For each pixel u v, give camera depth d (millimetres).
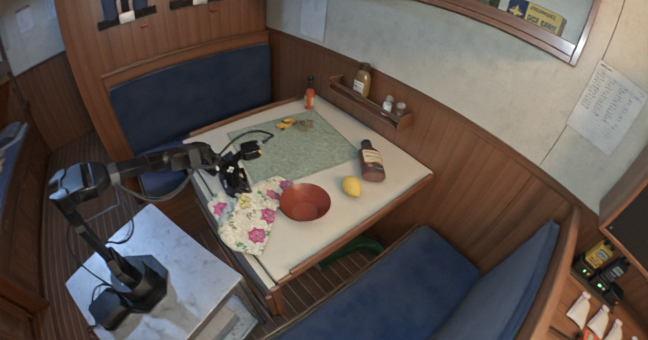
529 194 709
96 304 491
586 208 547
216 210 761
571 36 412
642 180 307
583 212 559
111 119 1118
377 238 1528
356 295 874
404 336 769
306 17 1134
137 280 556
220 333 907
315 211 812
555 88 517
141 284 558
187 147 537
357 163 996
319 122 1163
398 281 927
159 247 723
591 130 471
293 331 760
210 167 555
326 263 1387
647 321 350
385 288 902
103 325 463
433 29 725
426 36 758
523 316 416
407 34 808
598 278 476
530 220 734
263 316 1082
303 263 662
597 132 458
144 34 981
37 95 1402
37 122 1527
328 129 1130
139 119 1182
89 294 543
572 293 500
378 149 1070
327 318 804
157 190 1133
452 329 711
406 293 891
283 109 1227
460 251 1055
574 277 538
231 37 1290
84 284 560
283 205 766
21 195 1039
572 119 509
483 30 603
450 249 1042
